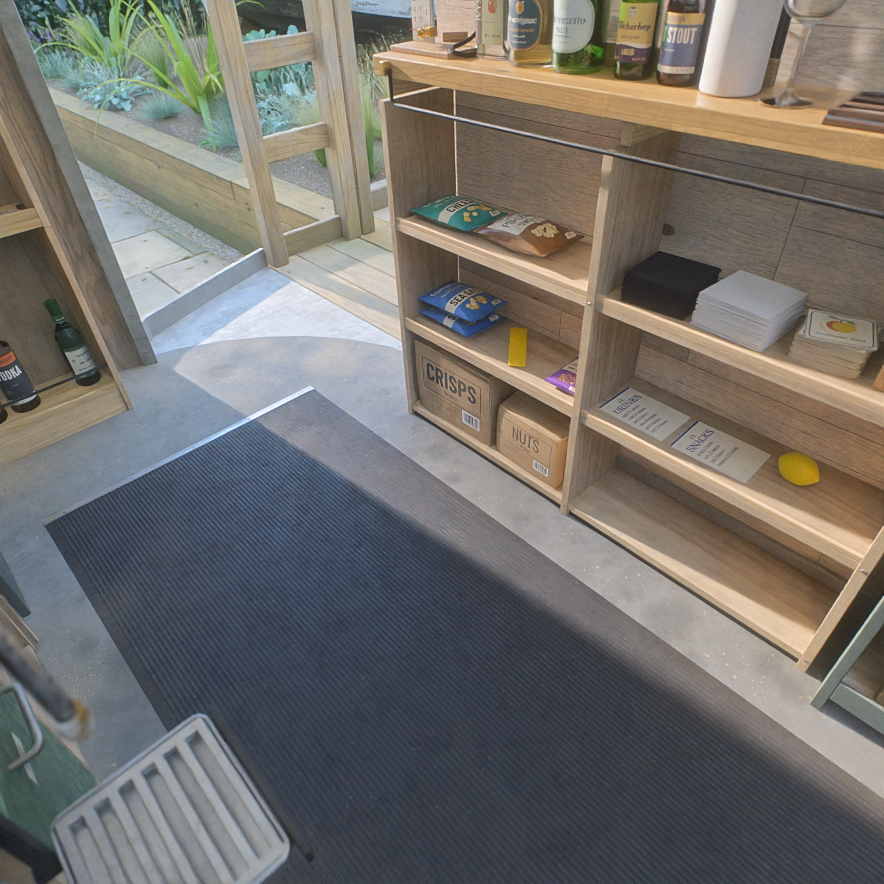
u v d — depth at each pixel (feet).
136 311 6.267
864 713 3.334
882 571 3.762
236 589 4.365
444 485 5.081
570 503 4.698
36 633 4.166
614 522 4.537
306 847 1.547
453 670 3.834
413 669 3.855
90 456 5.538
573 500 4.720
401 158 4.398
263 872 1.491
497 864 3.053
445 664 3.867
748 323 3.103
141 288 11.403
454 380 5.104
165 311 7.154
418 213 4.533
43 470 5.419
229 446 5.550
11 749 2.258
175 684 3.841
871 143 2.282
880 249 2.984
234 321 7.298
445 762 3.423
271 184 7.753
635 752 3.428
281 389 6.209
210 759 1.736
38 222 4.823
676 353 4.110
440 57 3.741
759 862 3.013
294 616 4.181
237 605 4.261
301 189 10.760
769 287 3.234
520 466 5.022
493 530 4.689
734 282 3.291
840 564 3.951
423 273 5.064
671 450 3.838
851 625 3.975
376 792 3.320
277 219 8.026
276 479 5.207
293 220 10.259
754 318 3.059
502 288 5.042
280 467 5.316
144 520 4.908
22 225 4.761
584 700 3.663
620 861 3.043
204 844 1.534
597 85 3.039
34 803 2.135
